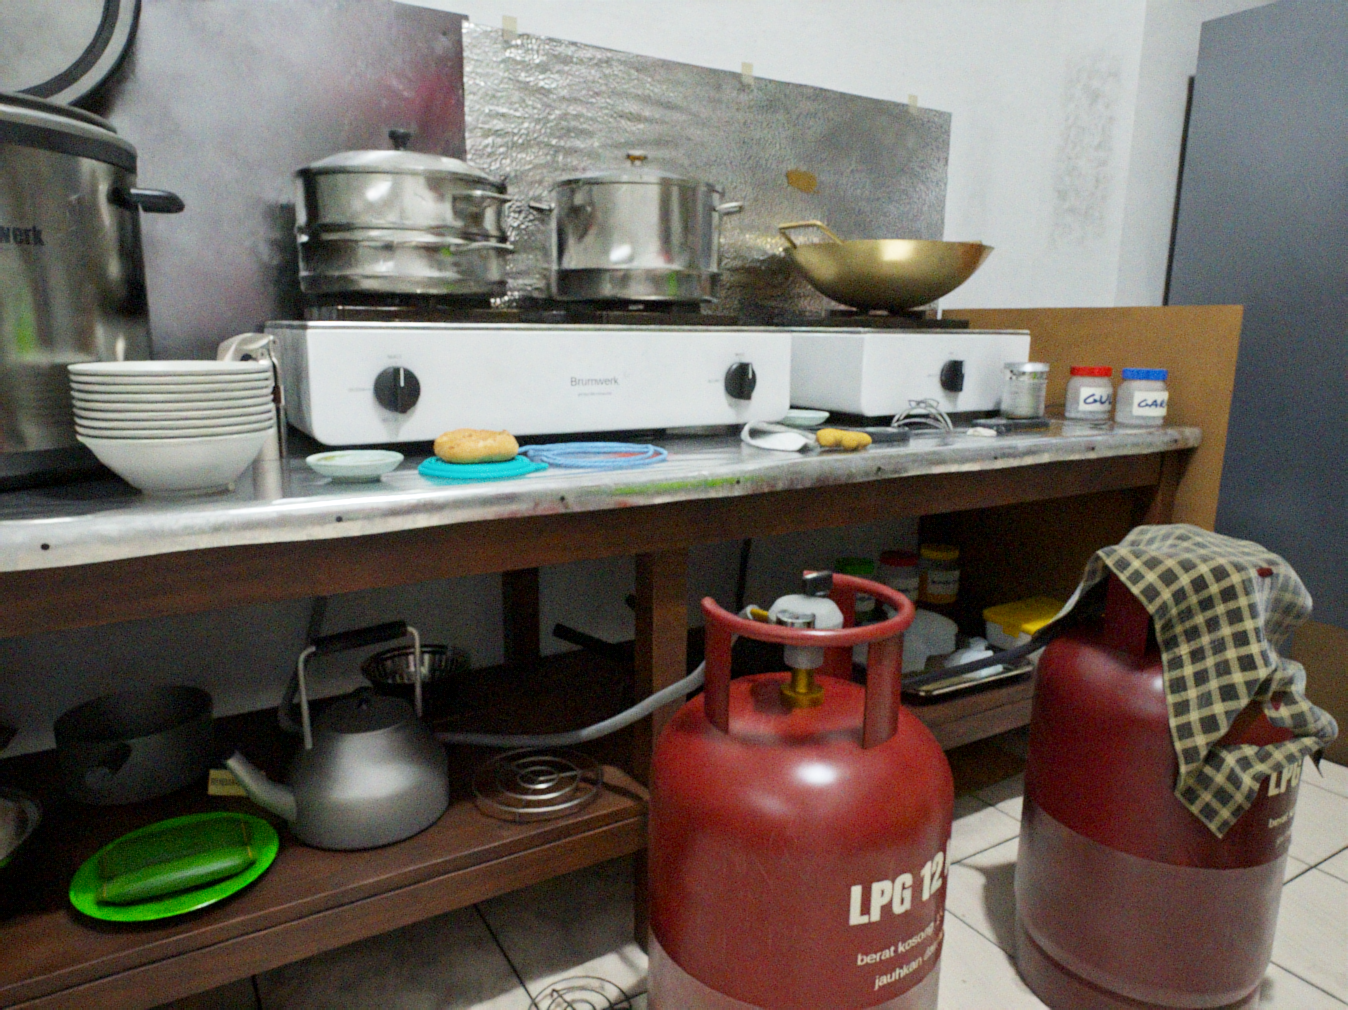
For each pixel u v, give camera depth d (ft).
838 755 2.614
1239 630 3.186
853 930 2.541
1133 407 5.183
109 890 3.001
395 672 4.817
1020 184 7.065
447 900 3.368
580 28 5.042
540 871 3.558
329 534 2.808
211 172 4.243
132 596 2.644
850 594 3.096
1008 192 7.013
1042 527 6.234
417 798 3.460
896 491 4.185
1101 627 3.703
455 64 4.720
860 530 6.839
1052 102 7.008
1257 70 6.051
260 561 2.809
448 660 4.875
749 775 2.592
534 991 3.818
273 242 4.429
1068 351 5.936
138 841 3.249
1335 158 5.716
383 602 5.045
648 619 3.728
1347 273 5.718
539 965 3.974
